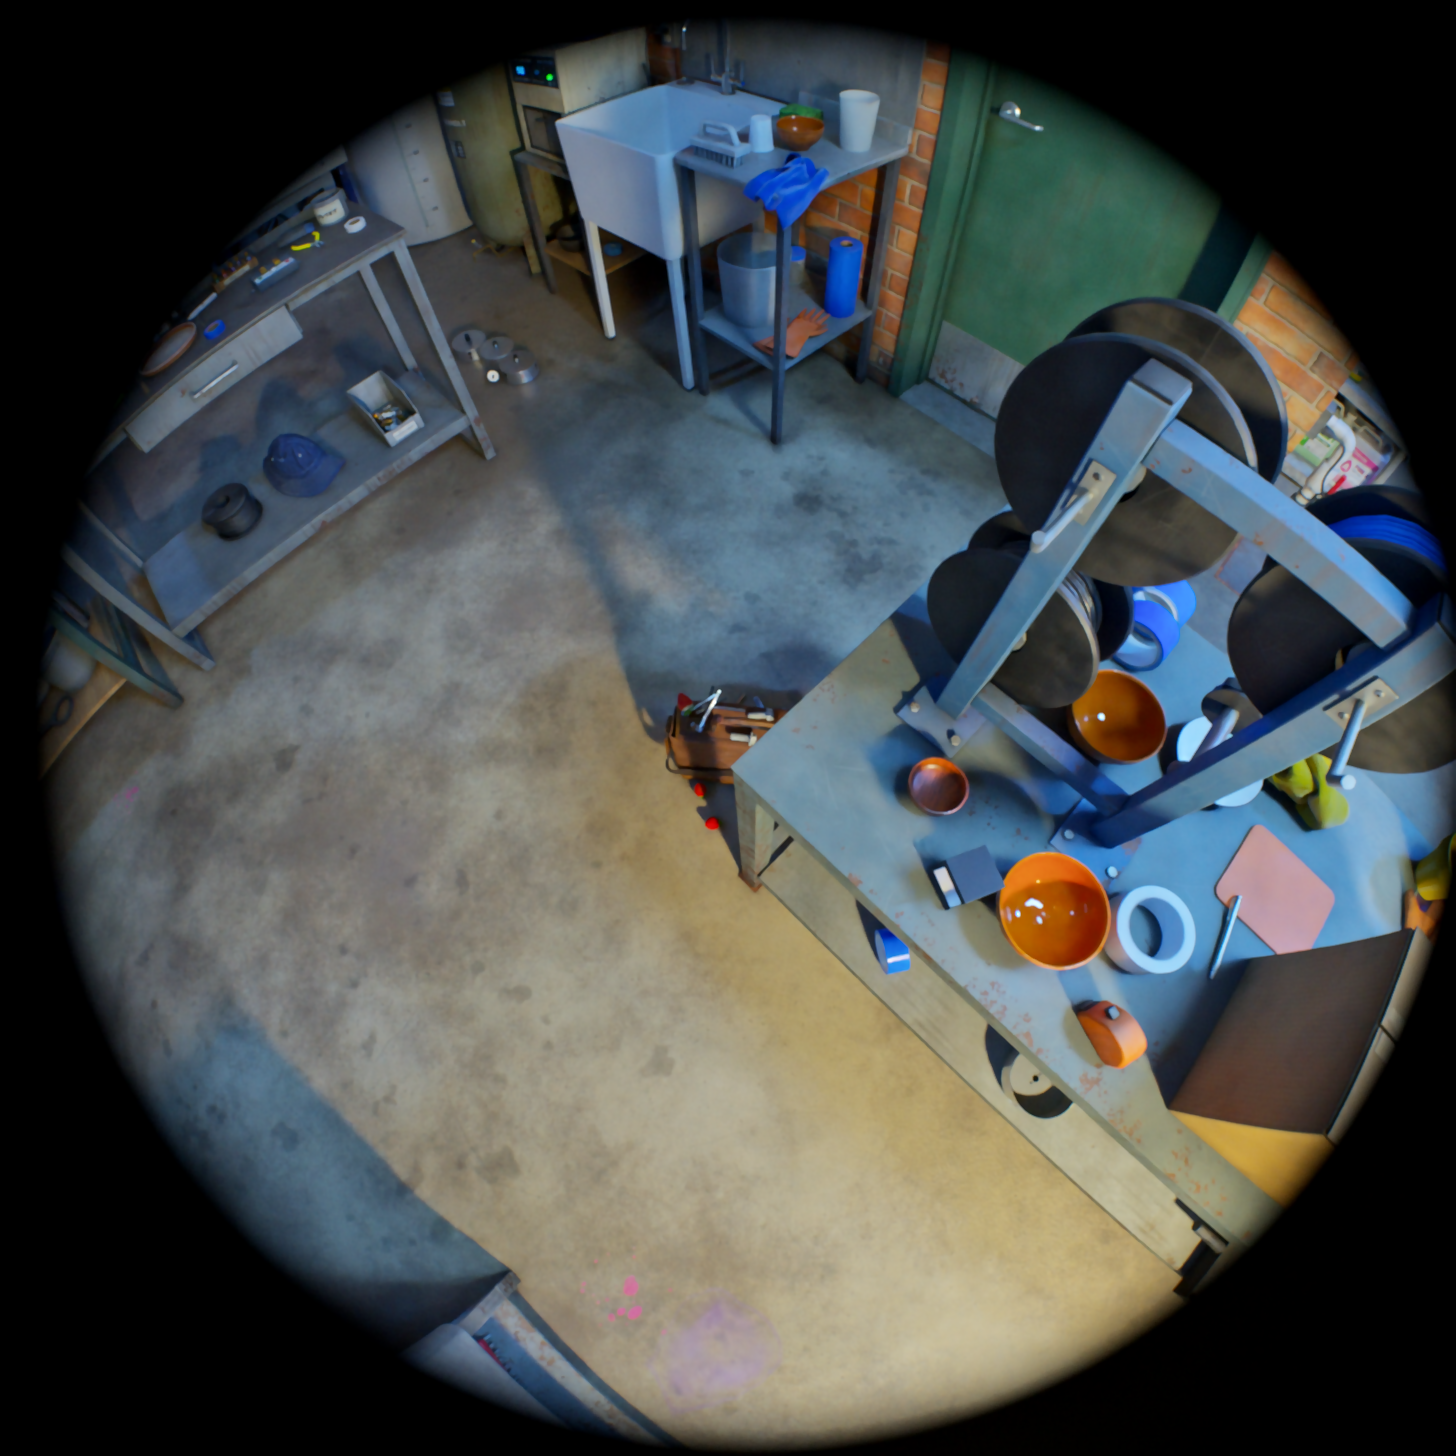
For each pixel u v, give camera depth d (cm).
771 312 201.7
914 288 196.5
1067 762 77.5
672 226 179.5
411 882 165.0
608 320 243.6
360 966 156.1
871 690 91.0
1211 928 77.2
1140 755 82.1
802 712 89.7
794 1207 135.3
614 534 210.6
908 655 93.3
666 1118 143.1
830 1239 132.5
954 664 92.7
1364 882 78.7
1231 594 201.3
